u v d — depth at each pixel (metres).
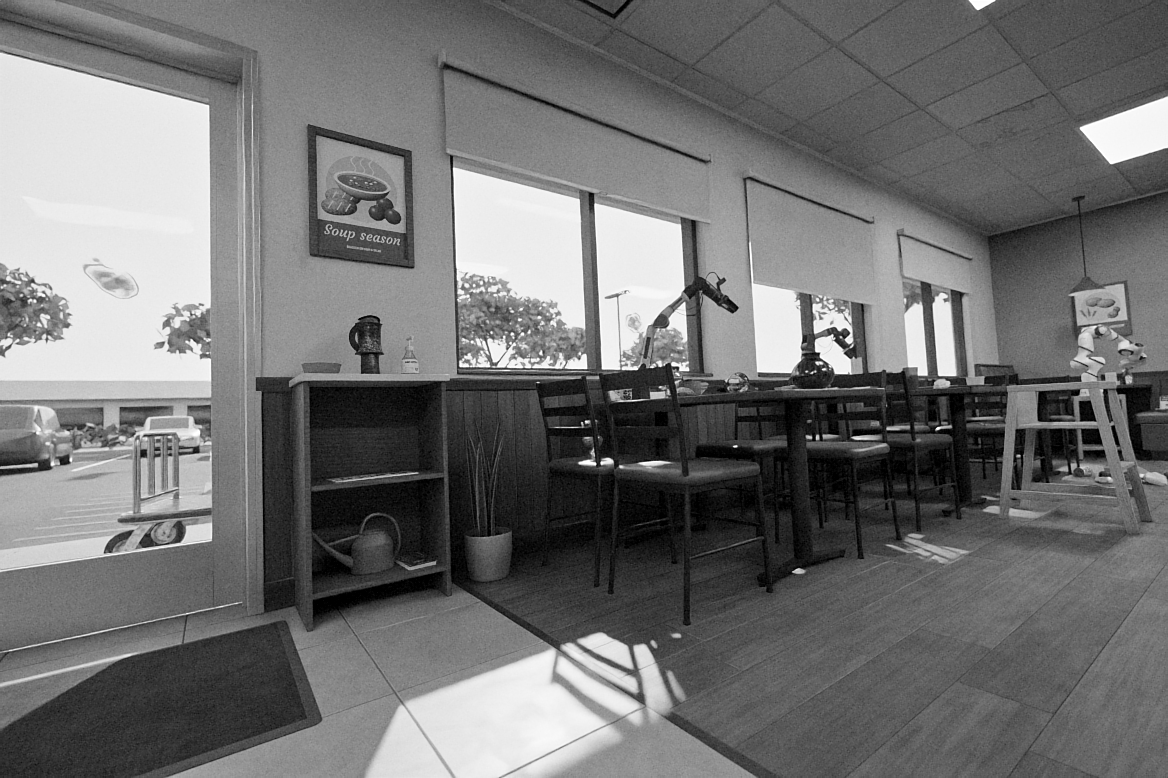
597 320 3.035
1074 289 5.714
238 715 1.223
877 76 3.462
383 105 2.316
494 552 2.159
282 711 1.233
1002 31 3.087
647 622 1.677
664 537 2.790
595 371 3.000
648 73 3.309
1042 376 6.482
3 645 1.651
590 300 3.051
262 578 1.922
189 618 1.896
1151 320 5.725
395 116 2.345
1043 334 6.472
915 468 2.720
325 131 2.146
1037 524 2.712
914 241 5.486
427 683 1.350
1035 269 6.531
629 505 2.985
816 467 2.816
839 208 4.524
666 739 1.077
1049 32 3.102
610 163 3.045
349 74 2.239
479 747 1.077
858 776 0.945
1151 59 3.399
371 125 2.279
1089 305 6.126
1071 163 4.890
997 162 4.817
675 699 1.223
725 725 1.114
